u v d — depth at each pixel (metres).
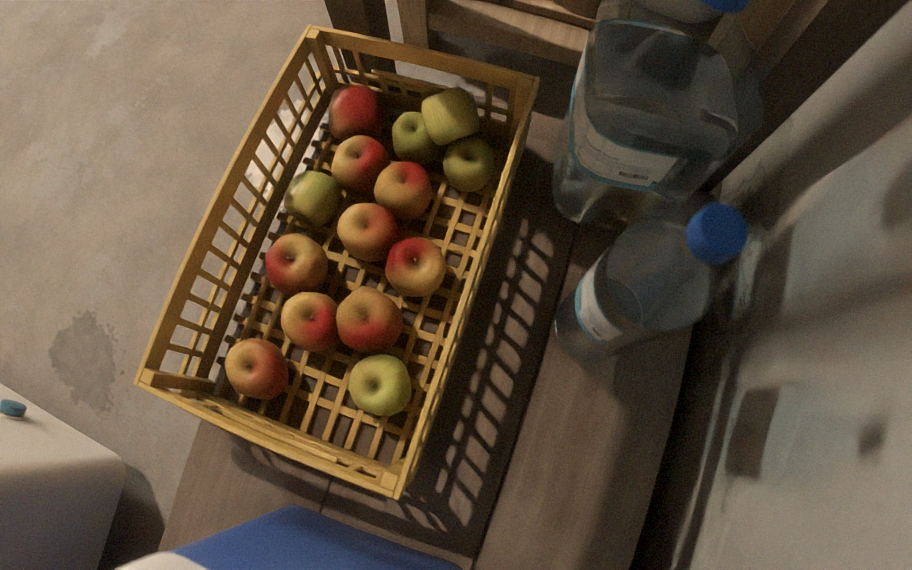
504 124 0.596
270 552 0.342
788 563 0.323
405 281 0.518
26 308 0.698
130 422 0.649
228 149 0.772
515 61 0.814
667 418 0.535
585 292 0.415
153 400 0.659
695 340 0.679
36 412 0.577
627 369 0.552
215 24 0.854
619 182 0.471
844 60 0.349
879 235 0.342
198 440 0.531
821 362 0.378
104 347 0.680
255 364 0.493
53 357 0.675
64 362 0.673
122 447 0.638
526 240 0.596
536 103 0.789
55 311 0.696
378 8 0.546
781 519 0.355
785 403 0.414
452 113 0.518
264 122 0.503
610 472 0.520
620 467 0.521
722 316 0.617
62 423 0.590
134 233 0.733
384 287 0.575
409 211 0.560
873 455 0.282
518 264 0.588
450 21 0.729
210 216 0.462
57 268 0.718
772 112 0.444
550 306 0.573
